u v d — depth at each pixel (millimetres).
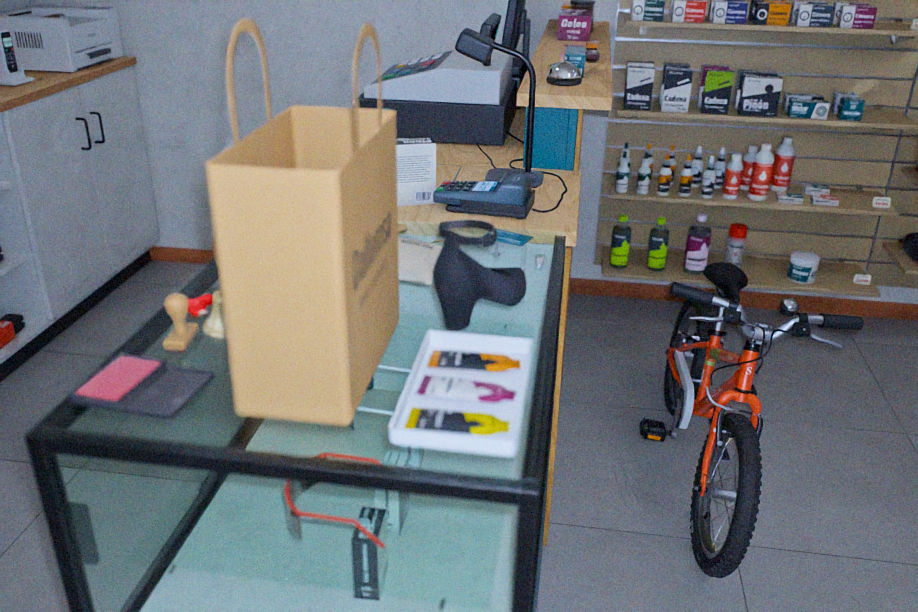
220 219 924
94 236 3205
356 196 968
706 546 2069
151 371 1106
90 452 1002
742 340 3175
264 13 3229
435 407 1056
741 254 3092
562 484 2382
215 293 1226
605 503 2311
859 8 2723
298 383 1005
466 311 1233
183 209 3655
